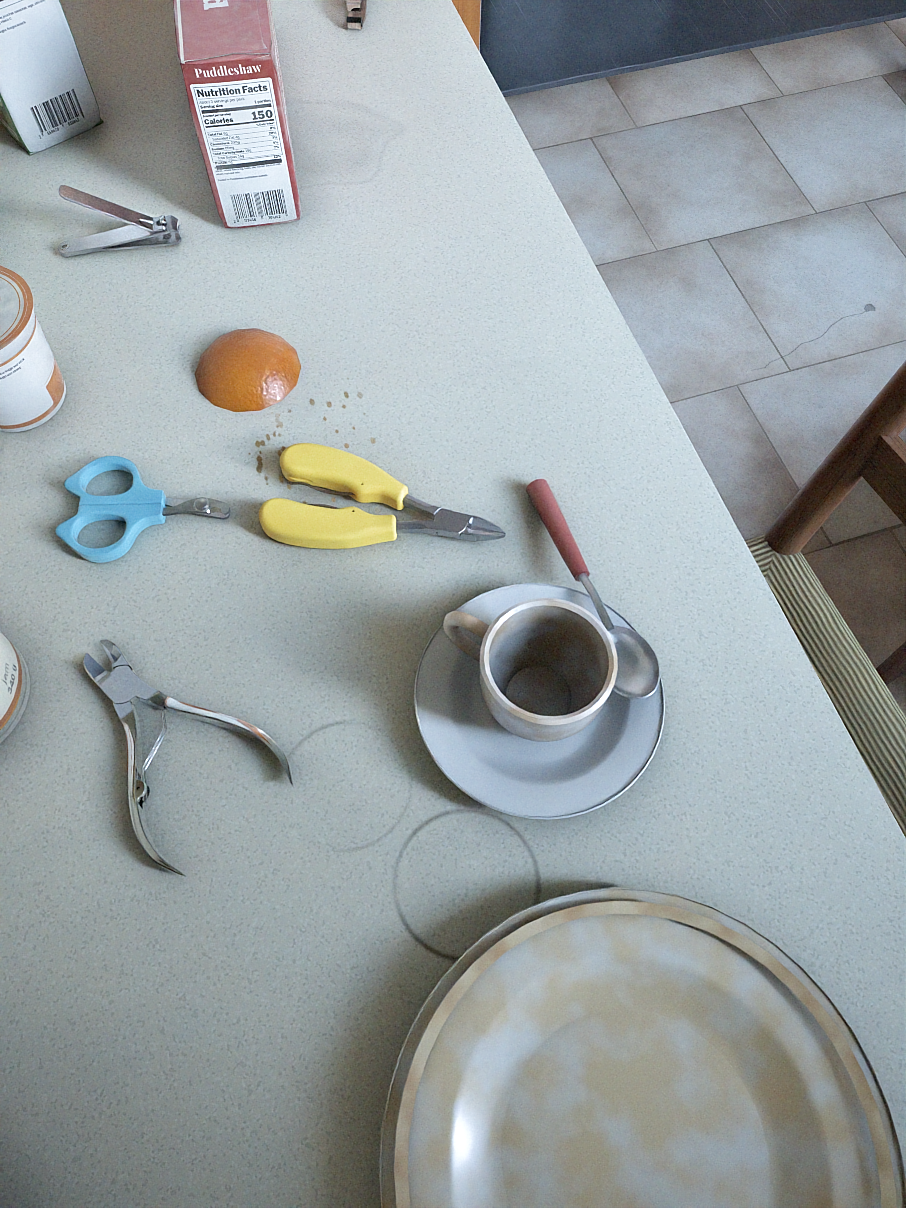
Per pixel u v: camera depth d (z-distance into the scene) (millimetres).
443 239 572
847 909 393
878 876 399
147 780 415
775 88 1832
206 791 413
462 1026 356
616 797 400
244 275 557
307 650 445
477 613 440
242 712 431
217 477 490
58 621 451
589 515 481
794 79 1846
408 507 475
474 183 595
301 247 568
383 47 659
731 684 439
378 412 511
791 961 366
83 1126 354
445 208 585
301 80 641
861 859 402
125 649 445
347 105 629
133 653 444
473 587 462
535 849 403
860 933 388
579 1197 341
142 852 401
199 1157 350
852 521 1374
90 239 562
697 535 476
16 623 450
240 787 414
